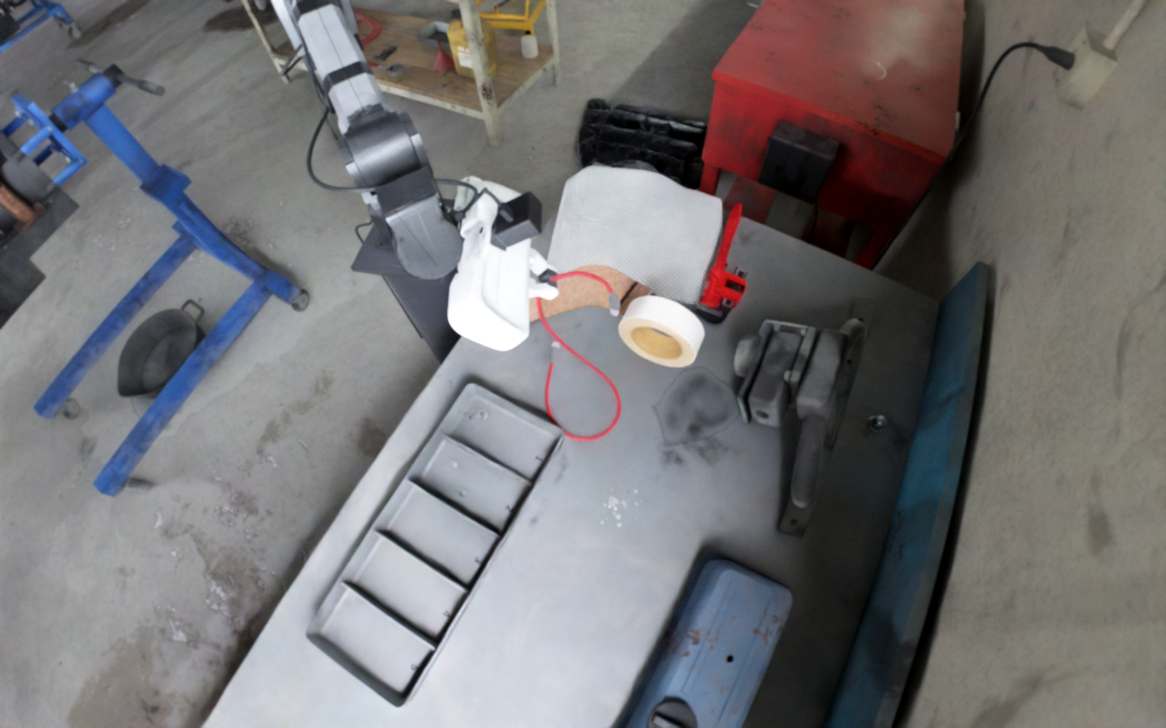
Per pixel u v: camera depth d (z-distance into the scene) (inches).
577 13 109.99
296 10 18.24
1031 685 12.26
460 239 17.27
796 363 25.55
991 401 22.81
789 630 22.84
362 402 64.83
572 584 24.18
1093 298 17.31
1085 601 11.90
